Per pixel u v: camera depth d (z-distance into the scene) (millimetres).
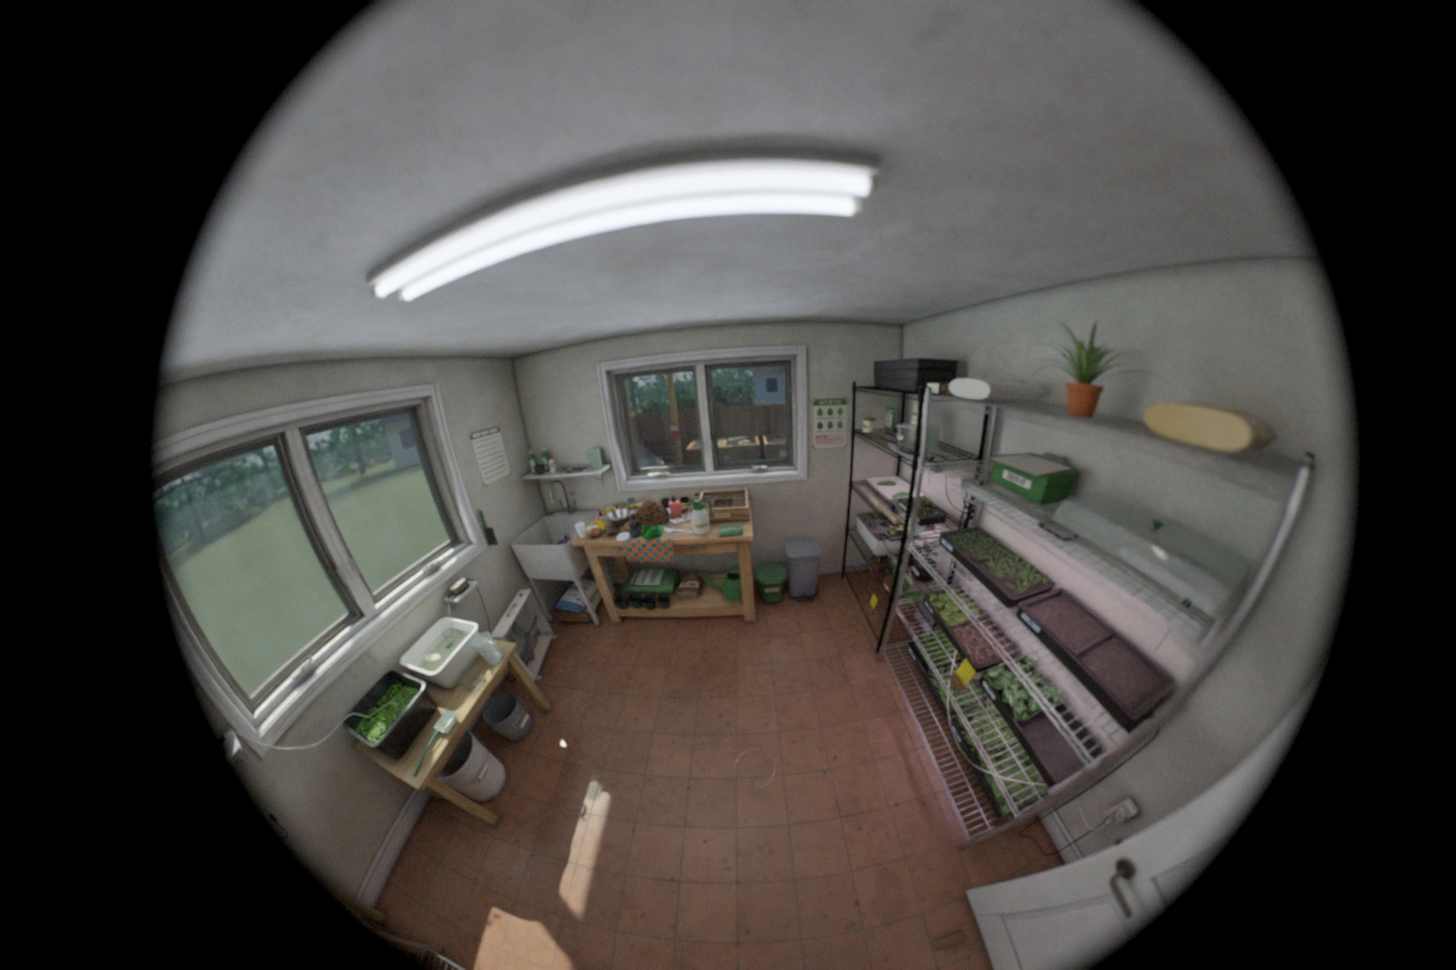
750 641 2001
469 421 1550
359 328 524
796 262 884
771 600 2373
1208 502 329
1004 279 828
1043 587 867
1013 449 1143
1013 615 908
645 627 2138
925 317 1698
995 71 132
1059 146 202
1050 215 382
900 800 880
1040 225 432
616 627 2120
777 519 2505
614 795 947
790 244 741
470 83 110
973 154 290
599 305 1148
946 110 218
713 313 1610
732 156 346
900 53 149
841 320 1956
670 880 605
